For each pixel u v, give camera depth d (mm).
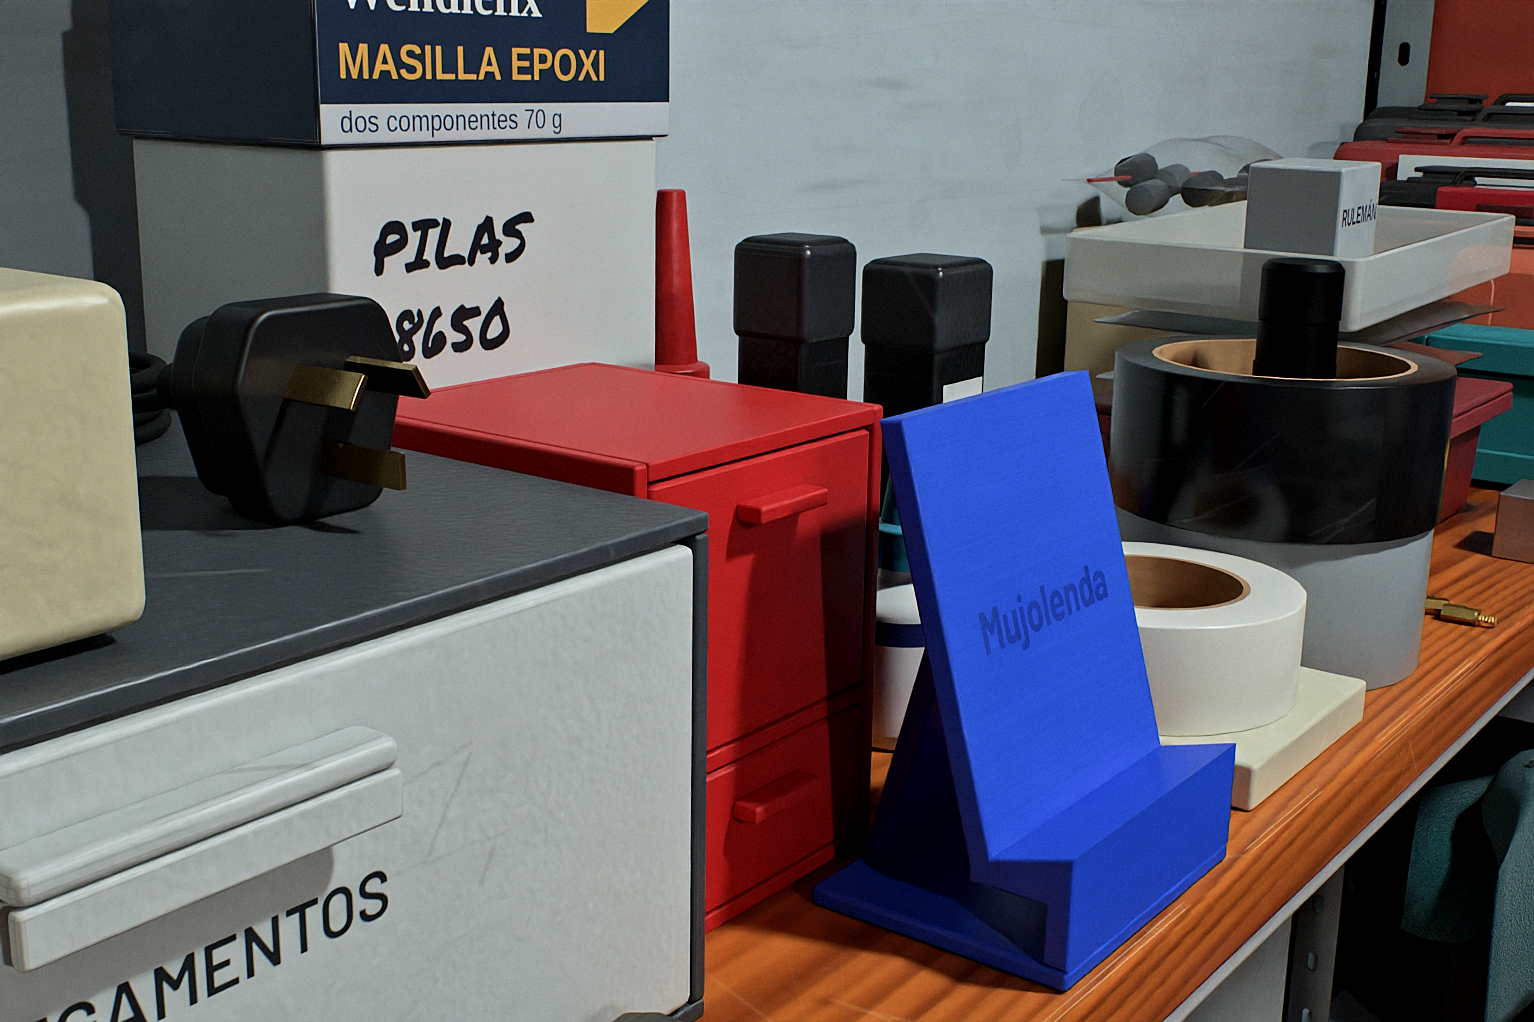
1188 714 459
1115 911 369
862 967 365
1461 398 714
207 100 394
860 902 384
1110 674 408
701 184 684
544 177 432
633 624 307
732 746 375
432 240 406
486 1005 292
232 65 387
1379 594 528
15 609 225
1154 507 539
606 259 454
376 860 266
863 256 782
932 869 399
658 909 326
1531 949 1199
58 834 218
